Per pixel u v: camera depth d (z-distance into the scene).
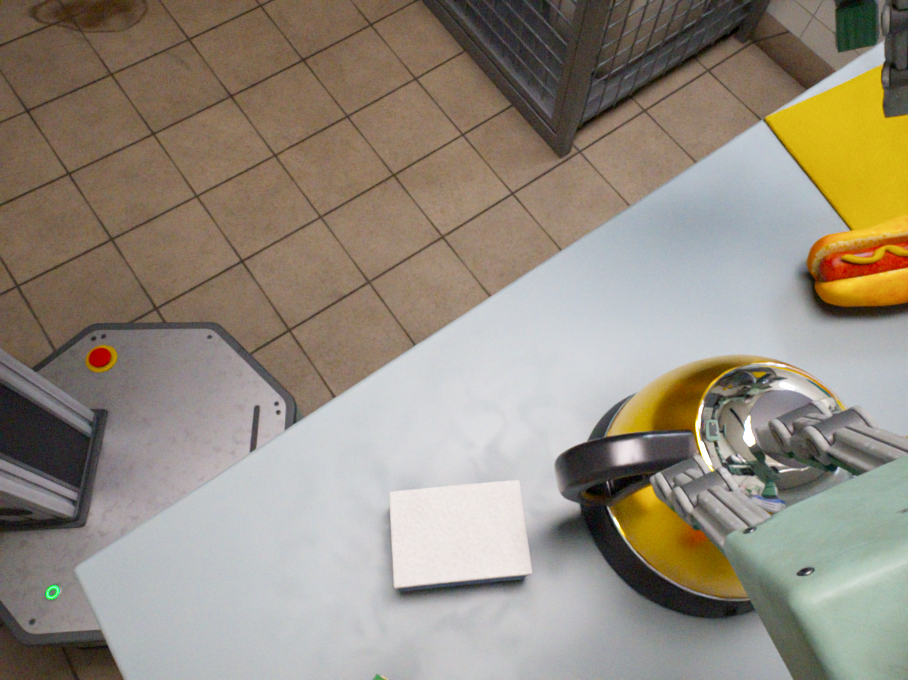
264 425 1.226
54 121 1.776
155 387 1.250
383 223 1.691
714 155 0.664
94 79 1.828
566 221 1.702
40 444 1.054
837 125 0.673
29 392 1.028
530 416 0.565
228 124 1.789
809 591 0.182
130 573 0.517
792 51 1.834
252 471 0.545
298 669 0.495
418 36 1.910
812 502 0.227
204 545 0.524
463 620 0.508
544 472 0.548
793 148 0.665
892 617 0.179
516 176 1.749
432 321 1.595
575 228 1.695
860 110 0.680
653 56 1.830
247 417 1.231
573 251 0.624
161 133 1.773
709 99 1.844
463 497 0.505
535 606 0.512
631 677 0.497
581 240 0.628
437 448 0.554
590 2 1.389
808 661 0.193
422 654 0.499
